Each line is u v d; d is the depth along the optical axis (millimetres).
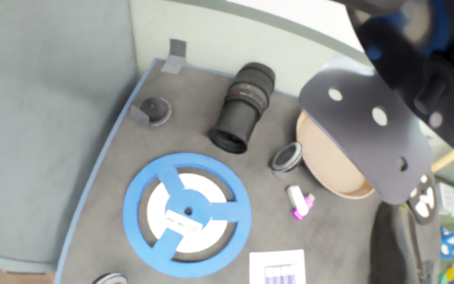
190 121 364
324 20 306
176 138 343
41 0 138
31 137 200
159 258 243
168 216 271
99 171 292
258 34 363
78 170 332
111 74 364
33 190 217
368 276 279
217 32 375
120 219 267
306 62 391
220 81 425
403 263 225
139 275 237
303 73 416
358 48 330
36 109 198
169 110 353
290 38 355
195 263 248
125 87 445
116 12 300
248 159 349
